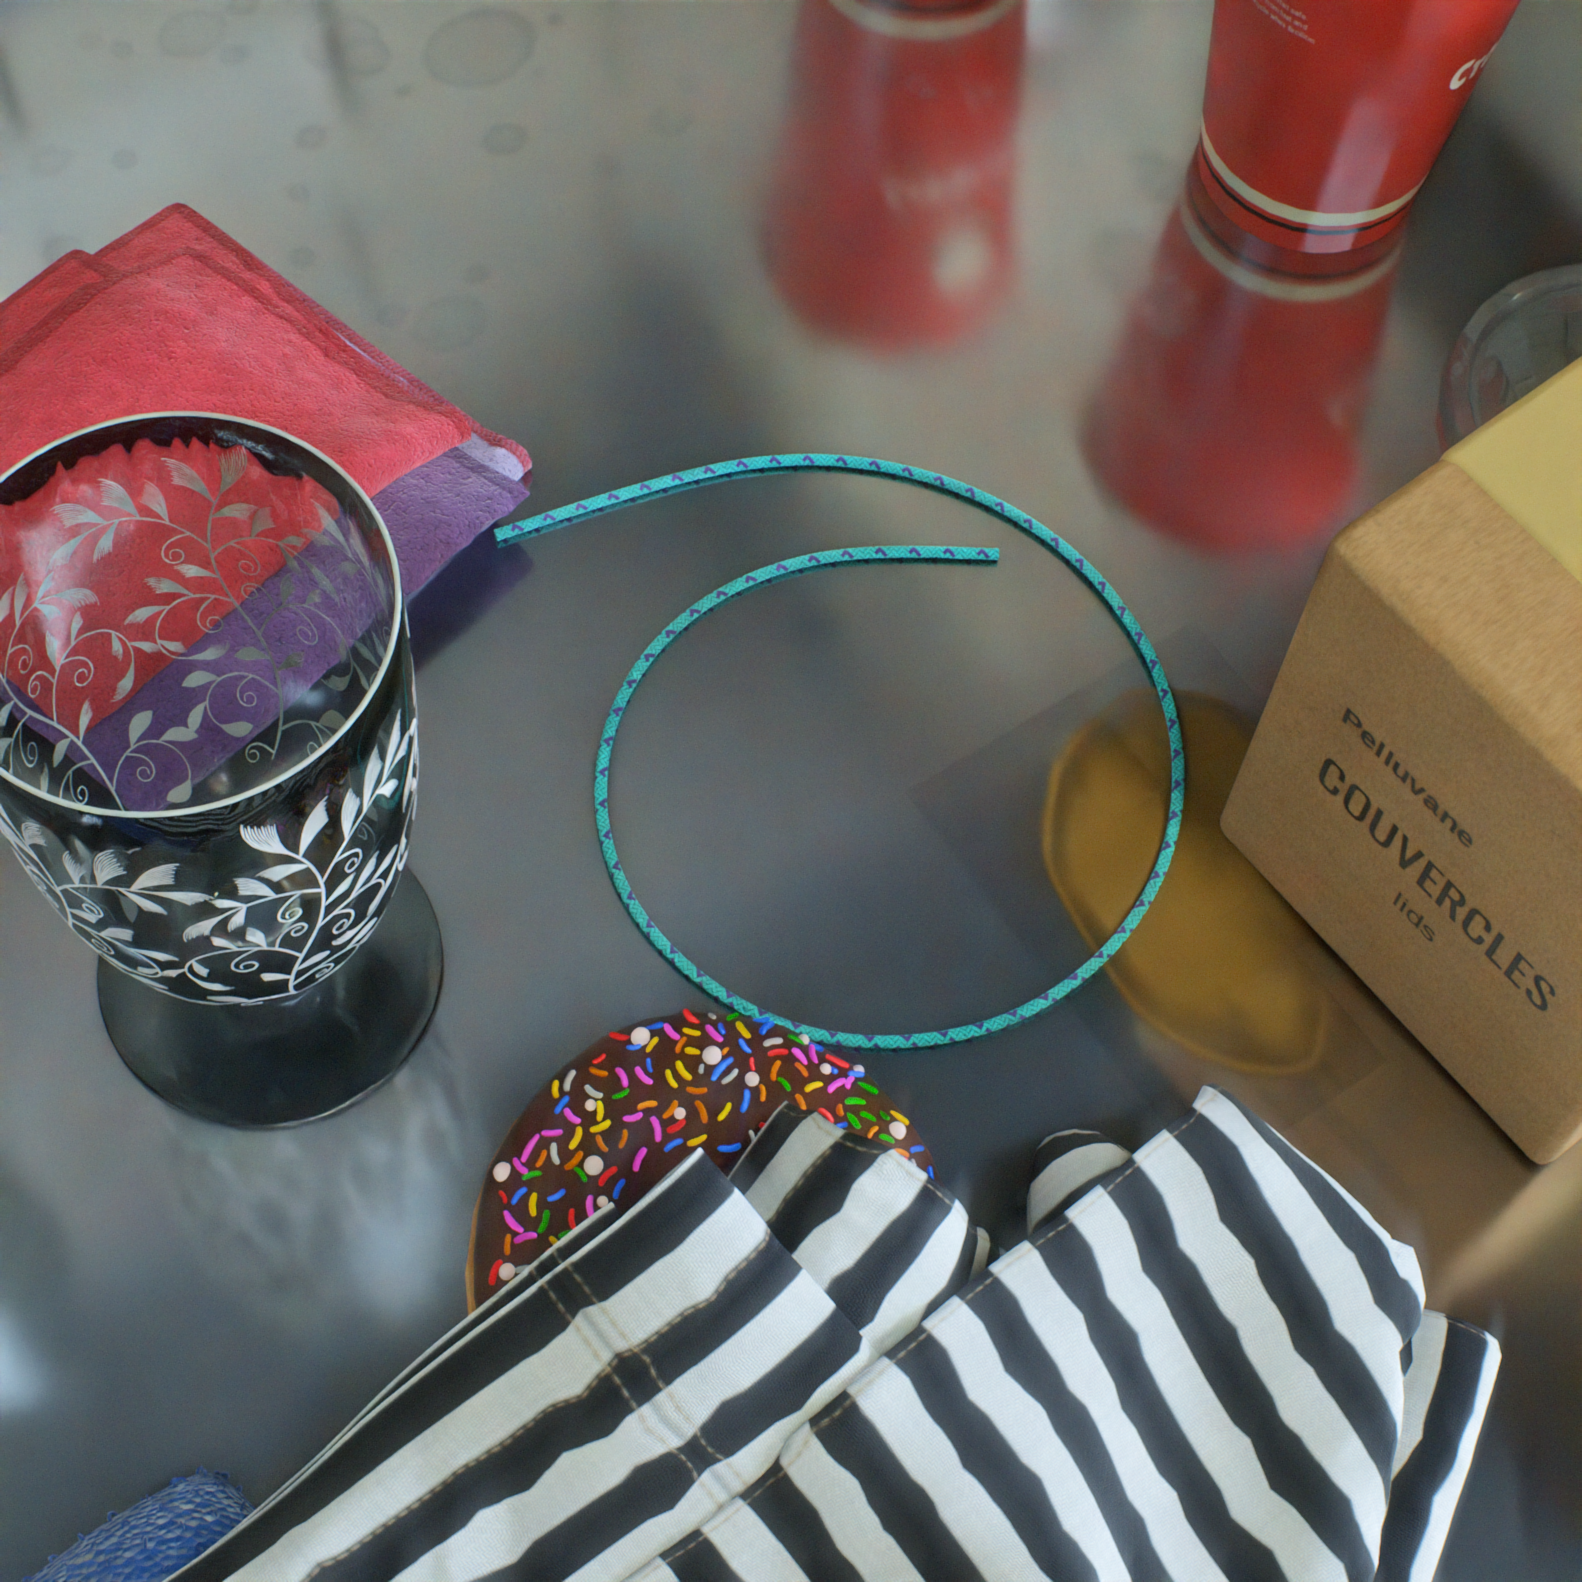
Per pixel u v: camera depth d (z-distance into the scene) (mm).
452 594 681
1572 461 553
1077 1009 636
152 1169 610
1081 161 751
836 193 743
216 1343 593
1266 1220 577
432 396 705
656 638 674
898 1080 627
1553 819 535
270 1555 534
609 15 769
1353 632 557
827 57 765
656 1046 576
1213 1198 575
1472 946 588
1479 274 739
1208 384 719
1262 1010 638
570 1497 538
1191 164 753
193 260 711
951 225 739
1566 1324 606
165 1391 588
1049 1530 539
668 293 725
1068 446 708
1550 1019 578
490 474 677
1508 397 721
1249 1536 561
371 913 554
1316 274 737
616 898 645
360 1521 537
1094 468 705
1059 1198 584
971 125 756
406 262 727
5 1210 604
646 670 673
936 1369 544
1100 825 658
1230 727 672
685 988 635
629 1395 533
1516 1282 610
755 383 713
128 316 687
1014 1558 535
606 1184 567
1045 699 674
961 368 718
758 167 746
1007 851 654
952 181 746
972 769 664
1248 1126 586
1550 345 729
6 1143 612
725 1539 540
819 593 685
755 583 686
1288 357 724
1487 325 732
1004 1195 615
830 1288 542
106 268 710
